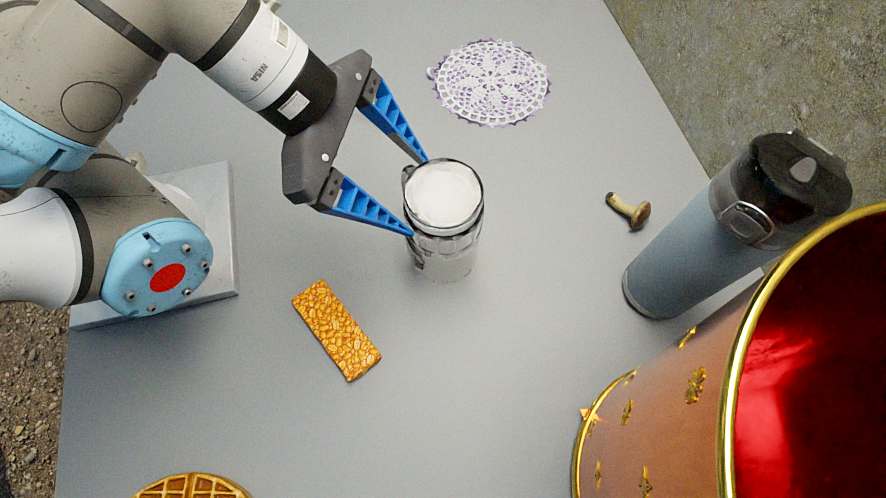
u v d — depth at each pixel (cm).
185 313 52.7
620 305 52.9
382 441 46.8
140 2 24.4
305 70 31.2
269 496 44.7
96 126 26.2
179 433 47.2
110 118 26.8
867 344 28.8
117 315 51.0
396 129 41.7
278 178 60.5
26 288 29.6
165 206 37.0
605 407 40.4
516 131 63.7
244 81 29.5
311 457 46.2
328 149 34.1
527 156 61.9
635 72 68.4
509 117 64.8
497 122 64.2
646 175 60.5
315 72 31.8
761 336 35.8
